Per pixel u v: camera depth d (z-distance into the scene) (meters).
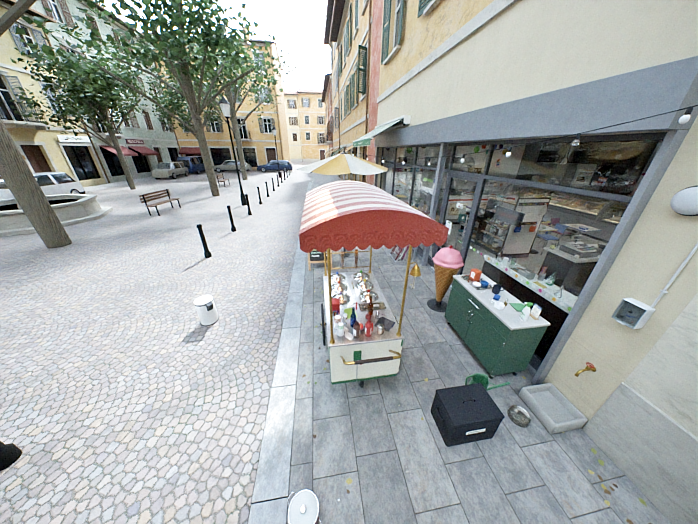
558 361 2.503
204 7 9.339
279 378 2.774
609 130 1.798
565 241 7.191
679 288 1.609
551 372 2.589
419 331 3.525
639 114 1.622
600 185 9.254
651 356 1.770
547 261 4.281
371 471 1.968
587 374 2.225
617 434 1.985
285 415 2.384
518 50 2.756
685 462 1.596
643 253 1.786
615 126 1.760
